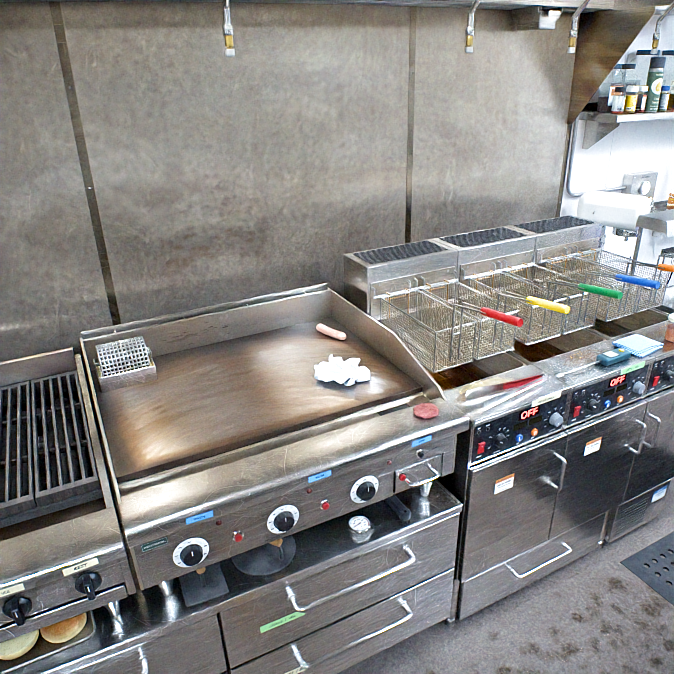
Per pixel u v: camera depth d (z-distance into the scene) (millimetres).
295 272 2260
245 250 2129
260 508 1382
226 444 1470
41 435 1874
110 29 1667
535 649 1935
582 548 2238
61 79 1658
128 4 1663
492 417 1634
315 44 1960
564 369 1872
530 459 1783
